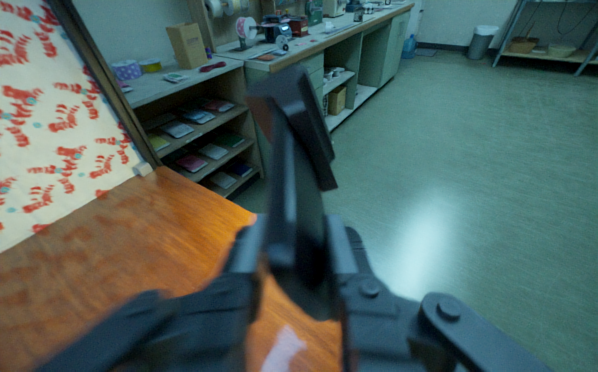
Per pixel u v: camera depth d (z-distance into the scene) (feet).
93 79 2.211
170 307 0.198
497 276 4.193
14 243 2.153
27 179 2.077
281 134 0.429
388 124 8.271
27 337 1.588
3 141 1.886
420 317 0.197
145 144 2.715
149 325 0.176
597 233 4.737
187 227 2.215
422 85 10.693
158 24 4.337
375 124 8.312
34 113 1.974
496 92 9.801
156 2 4.192
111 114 2.425
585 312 3.716
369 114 8.879
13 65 1.796
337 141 7.622
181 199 2.494
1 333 1.613
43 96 1.982
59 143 2.170
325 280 0.314
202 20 4.597
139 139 2.614
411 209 5.407
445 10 13.575
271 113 0.549
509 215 5.160
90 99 2.244
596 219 4.983
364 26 6.569
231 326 0.176
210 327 0.175
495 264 4.357
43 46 1.887
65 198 2.350
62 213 2.373
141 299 0.191
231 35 5.580
